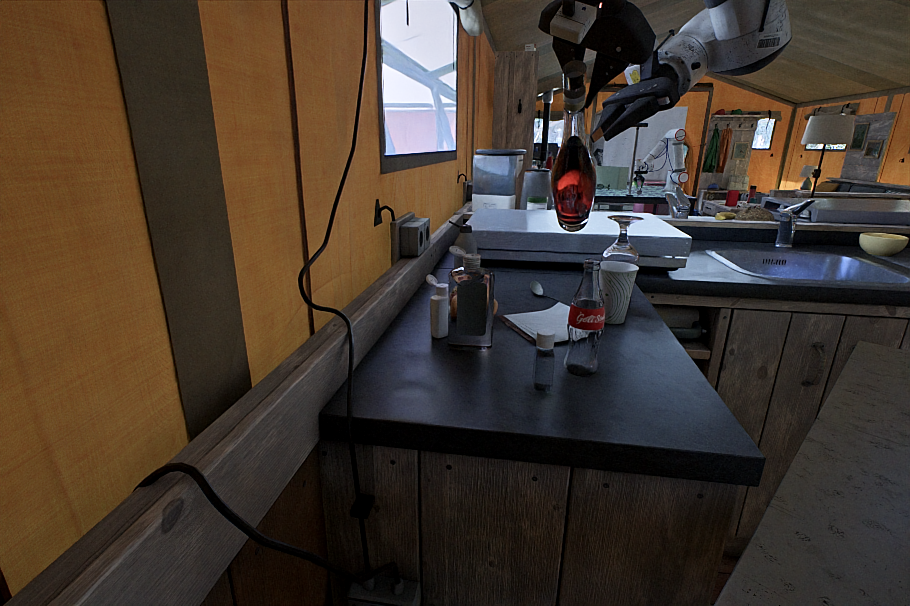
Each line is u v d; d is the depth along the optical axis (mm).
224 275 538
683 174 4833
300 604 594
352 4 867
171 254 457
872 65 5784
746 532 1434
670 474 552
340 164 856
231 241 547
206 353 517
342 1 824
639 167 4757
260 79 595
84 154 365
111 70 383
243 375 587
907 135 5989
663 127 7119
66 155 351
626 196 4614
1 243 310
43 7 329
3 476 319
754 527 1424
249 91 573
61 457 360
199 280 497
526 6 2984
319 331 696
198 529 386
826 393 1264
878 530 511
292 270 710
